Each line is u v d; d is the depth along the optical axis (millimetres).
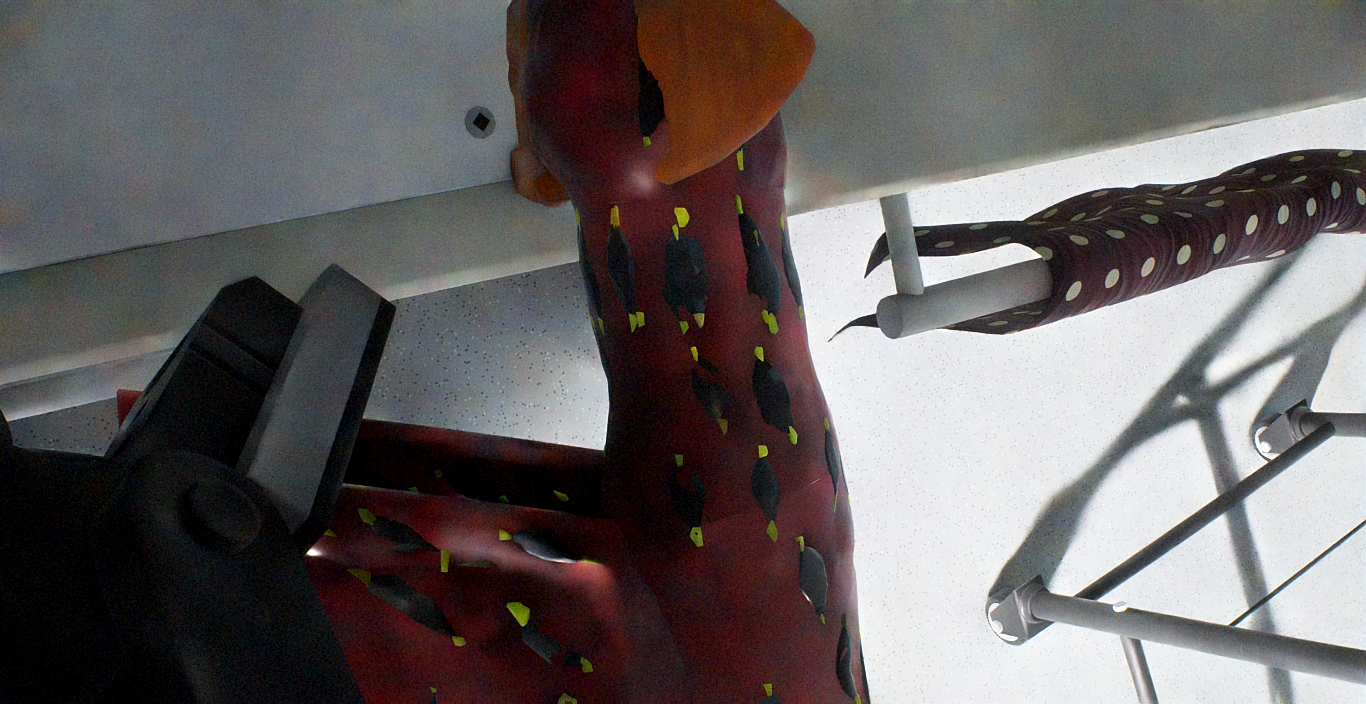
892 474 1520
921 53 418
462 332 1294
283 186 312
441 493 159
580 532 123
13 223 285
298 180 314
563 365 1341
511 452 157
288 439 100
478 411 1300
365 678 124
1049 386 1631
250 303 118
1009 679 1592
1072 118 447
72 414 1131
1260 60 491
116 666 84
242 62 309
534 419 1326
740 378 129
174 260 316
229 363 109
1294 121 1855
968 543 1568
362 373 114
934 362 1551
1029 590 1502
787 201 395
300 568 89
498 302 1312
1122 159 1697
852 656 134
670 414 129
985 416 1584
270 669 81
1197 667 1740
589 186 130
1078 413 1651
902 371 1530
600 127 126
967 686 1563
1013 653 1596
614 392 134
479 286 1304
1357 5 520
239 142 308
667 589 128
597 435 1356
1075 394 1650
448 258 347
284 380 106
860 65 408
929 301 515
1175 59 470
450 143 331
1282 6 498
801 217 1474
